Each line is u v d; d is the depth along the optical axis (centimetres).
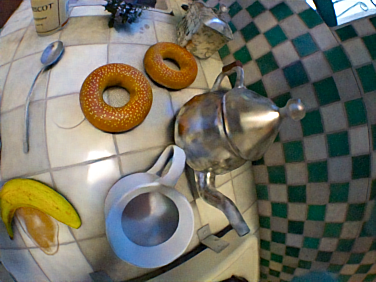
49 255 7.0
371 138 8.5
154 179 13.0
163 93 21.7
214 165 15.1
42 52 9.8
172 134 21.5
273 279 25.6
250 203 30.2
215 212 23.7
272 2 15.9
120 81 15.9
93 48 15.4
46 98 11.1
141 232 14.4
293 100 9.5
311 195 19.8
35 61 9.2
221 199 14.3
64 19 10.1
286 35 17.6
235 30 26.6
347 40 7.6
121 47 18.3
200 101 15.1
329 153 16.4
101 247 12.2
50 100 11.5
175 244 11.1
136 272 13.6
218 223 23.7
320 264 13.8
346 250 9.1
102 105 13.3
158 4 29.4
